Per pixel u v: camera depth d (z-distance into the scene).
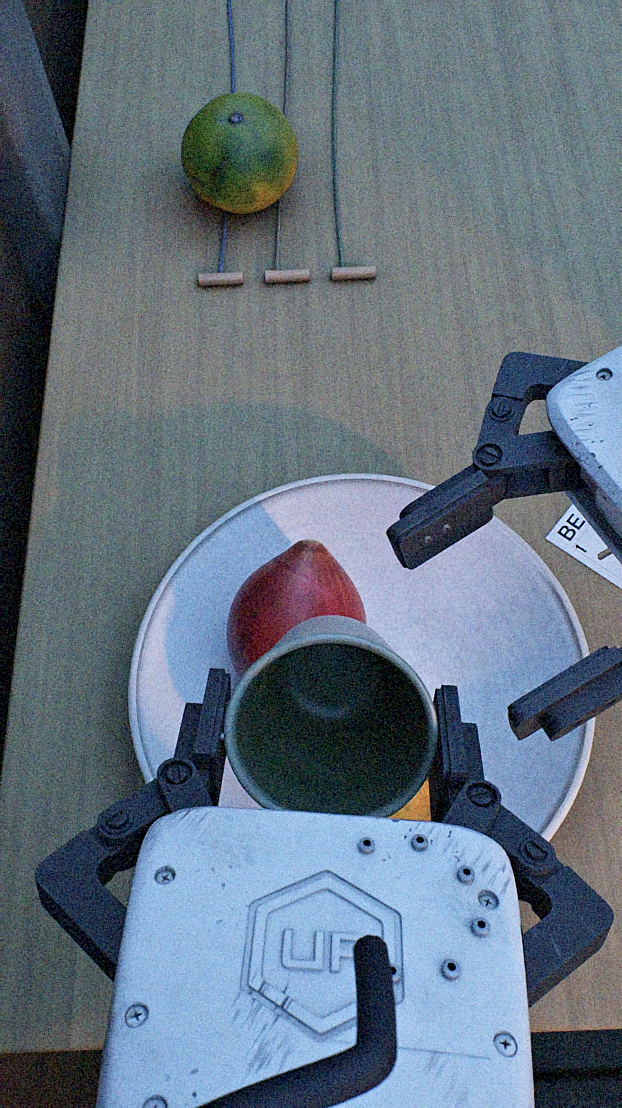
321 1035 0.195
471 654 0.470
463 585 0.478
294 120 0.672
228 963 0.206
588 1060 1.126
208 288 0.603
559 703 0.283
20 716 0.477
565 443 0.298
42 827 0.451
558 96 0.676
